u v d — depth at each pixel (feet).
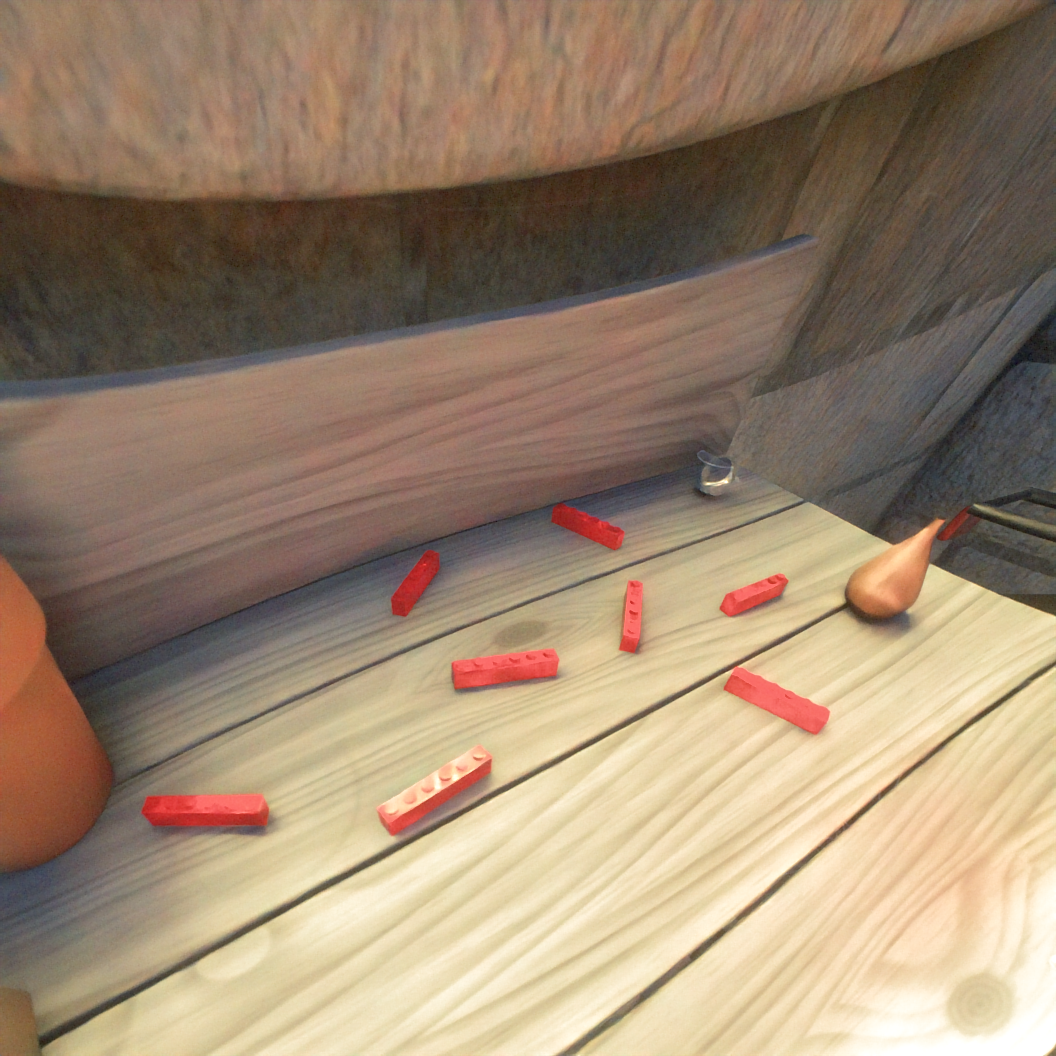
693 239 1.056
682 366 0.944
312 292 0.779
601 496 1.075
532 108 0.641
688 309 0.866
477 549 0.946
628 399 0.934
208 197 0.552
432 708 0.731
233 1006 0.518
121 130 0.503
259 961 0.543
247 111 0.530
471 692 0.748
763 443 1.673
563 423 0.900
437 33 0.570
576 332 0.785
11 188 0.619
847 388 1.713
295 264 0.750
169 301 0.710
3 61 0.468
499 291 0.916
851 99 1.089
